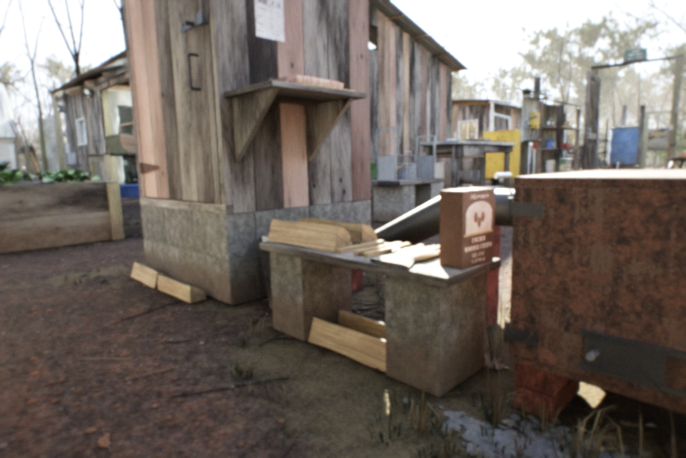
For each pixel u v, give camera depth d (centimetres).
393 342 121.7
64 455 93.8
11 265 286.9
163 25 206.7
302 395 113.2
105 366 135.9
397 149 864.8
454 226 112.2
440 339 110.7
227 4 178.3
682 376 81.4
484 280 124.3
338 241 138.5
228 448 94.8
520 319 102.4
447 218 113.6
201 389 120.4
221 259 193.7
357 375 126.6
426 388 115.4
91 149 1032.1
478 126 1321.6
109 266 277.2
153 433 100.8
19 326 172.9
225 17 178.2
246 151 190.5
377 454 92.0
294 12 201.8
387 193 450.1
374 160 820.4
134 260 293.9
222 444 96.2
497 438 95.5
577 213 90.9
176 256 226.7
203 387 121.5
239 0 181.9
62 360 140.9
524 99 615.8
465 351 120.2
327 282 156.3
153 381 125.6
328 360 136.8
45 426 104.6
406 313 117.2
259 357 138.8
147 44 221.5
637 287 84.8
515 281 102.1
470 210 112.0
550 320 97.5
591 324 91.5
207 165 192.5
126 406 112.7
